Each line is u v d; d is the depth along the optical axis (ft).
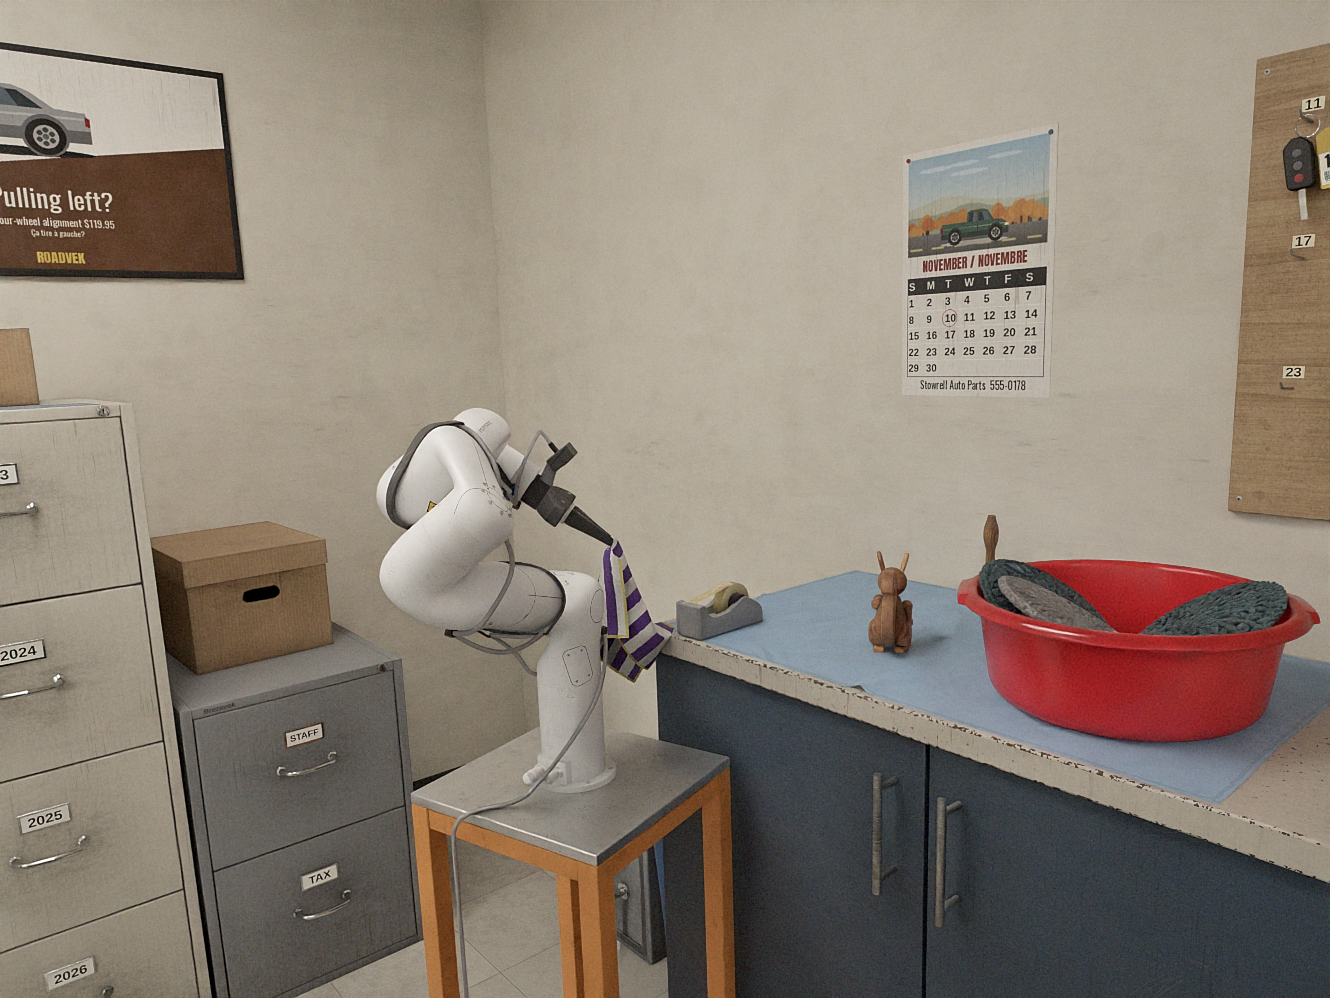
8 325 6.982
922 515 5.969
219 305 7.896
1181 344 4.651
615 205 7.907
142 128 7.353
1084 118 4.860
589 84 7.952
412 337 9.015
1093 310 4.962
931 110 5.528
